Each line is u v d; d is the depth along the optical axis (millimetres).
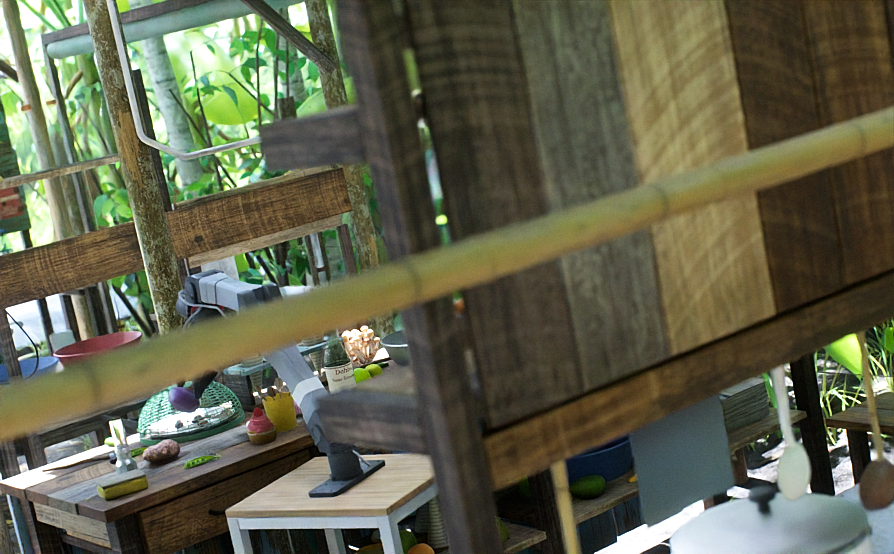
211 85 8126
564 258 1654
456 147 1568
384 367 4119
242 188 5445
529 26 1621
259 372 3957
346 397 1733
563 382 1656
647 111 1721
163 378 1182
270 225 5487
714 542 2079
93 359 1161
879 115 1684
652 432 1820
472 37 1578
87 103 9729
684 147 1755
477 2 1581
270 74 24014
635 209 1462
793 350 1886
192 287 3581
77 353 5719
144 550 3387
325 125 1609
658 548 4929
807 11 1873
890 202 1970
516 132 1613
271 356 3408
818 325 1911
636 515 4921
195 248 5317
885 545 2441
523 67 1621
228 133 11144
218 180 8187
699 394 1793
